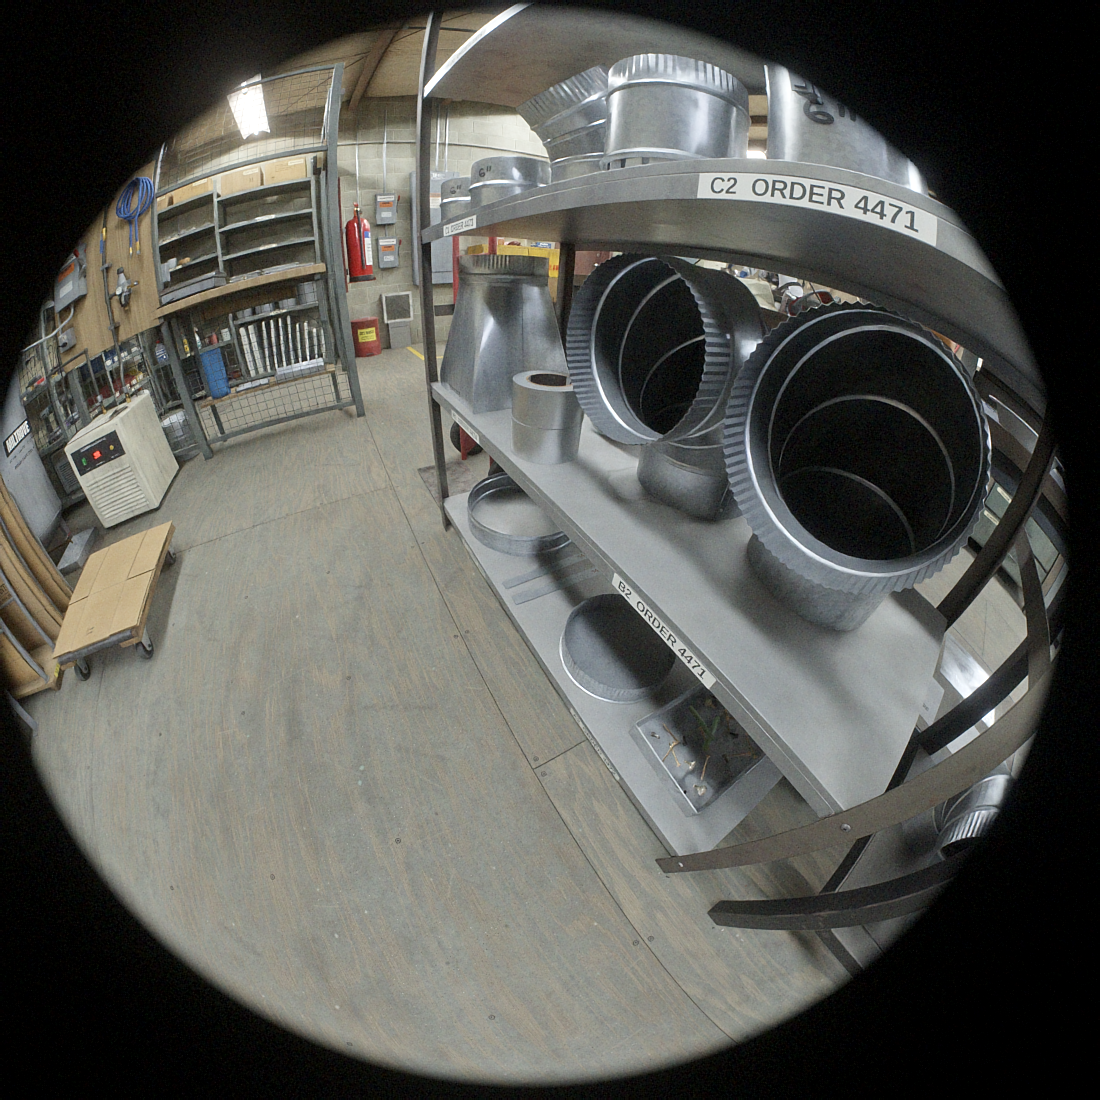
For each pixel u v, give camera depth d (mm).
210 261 2140
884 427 313
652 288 392
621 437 406
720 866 362
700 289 251
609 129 219
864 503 400
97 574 780
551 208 306
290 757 648
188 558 1081
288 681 789
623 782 579
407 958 381
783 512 297
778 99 102
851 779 218
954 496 216
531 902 486
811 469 428
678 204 267
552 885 512
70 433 1090
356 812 586
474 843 568
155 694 676
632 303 406
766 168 127
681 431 336
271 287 1367
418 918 446
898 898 127
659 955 392
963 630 916
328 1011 247
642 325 442
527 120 307
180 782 532
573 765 697
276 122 1494
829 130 89
